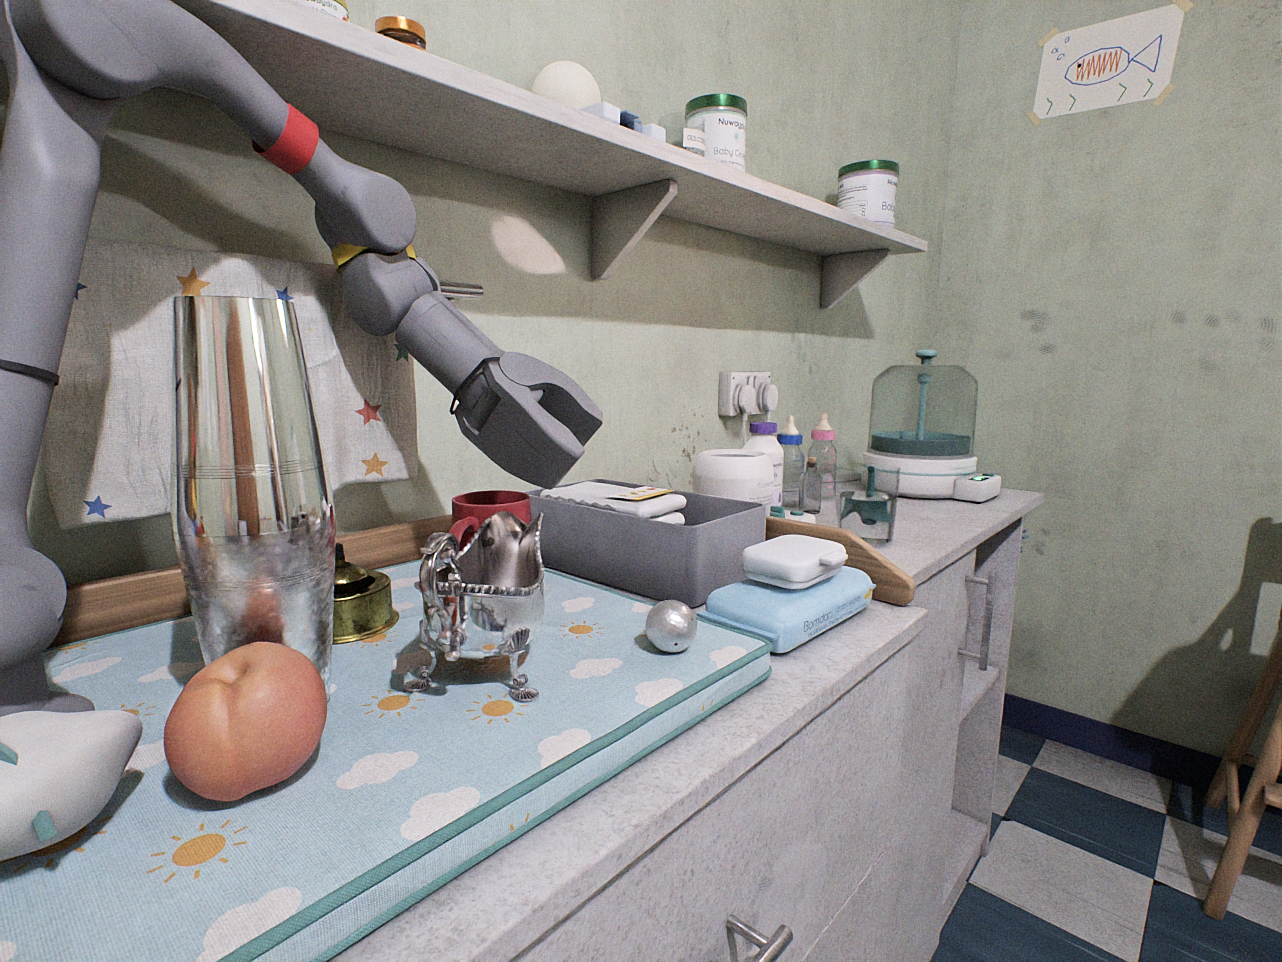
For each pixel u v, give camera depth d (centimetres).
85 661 53.9
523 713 45.3
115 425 55.5
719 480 96.8
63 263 41.1
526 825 38.2
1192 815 172.7
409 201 62.5
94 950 27.6
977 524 113.1
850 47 152.6
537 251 94.8
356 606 57.4
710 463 97.7
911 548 98.3
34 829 29.9
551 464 63.6
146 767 39.4
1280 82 156.7
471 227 86.5
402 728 43.4
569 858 36.6
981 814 156.5
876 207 140.4
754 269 135.1
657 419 118.6
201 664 53.3
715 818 47.8
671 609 53.7
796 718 52.7
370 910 31.4
